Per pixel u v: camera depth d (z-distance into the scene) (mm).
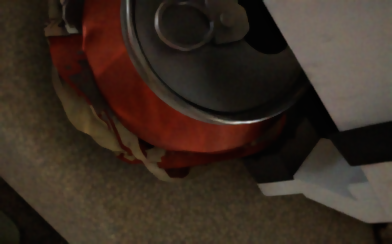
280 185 195
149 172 199
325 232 230
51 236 1122
